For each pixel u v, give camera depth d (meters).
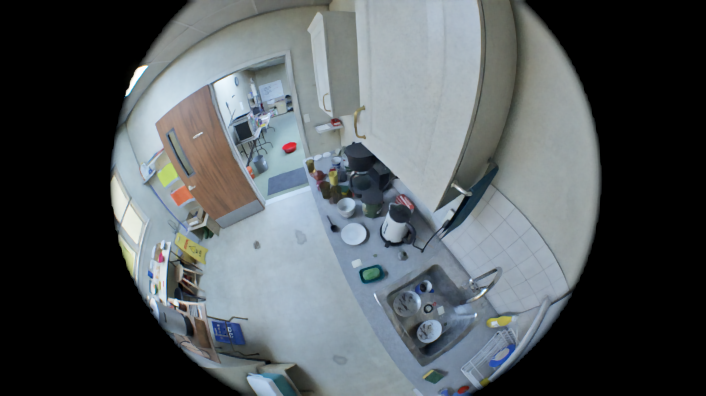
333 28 0.582
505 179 0.360
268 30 0.858
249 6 0.421
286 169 2.975
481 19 0.071
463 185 0.360
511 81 0.190
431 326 0.492
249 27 0.716
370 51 0.361
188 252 1.036
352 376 0.492
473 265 0.549
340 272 1.458
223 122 1.273
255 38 0.852
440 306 0.588
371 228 0.899
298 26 0.973
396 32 0.234
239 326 0.737
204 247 1.472
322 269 1.484
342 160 1.477
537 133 0.197
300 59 1.259
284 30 0.942
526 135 0.240
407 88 0.302
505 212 0.371
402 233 0.735
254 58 1.008
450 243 0.709
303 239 1.784
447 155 0.271
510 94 0.222
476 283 0.520
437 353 0.276
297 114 1.653
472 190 0.273
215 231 1.650
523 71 0.153
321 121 1.861
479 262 0.510
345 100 0.931
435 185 0.330
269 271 1.410
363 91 0.488
